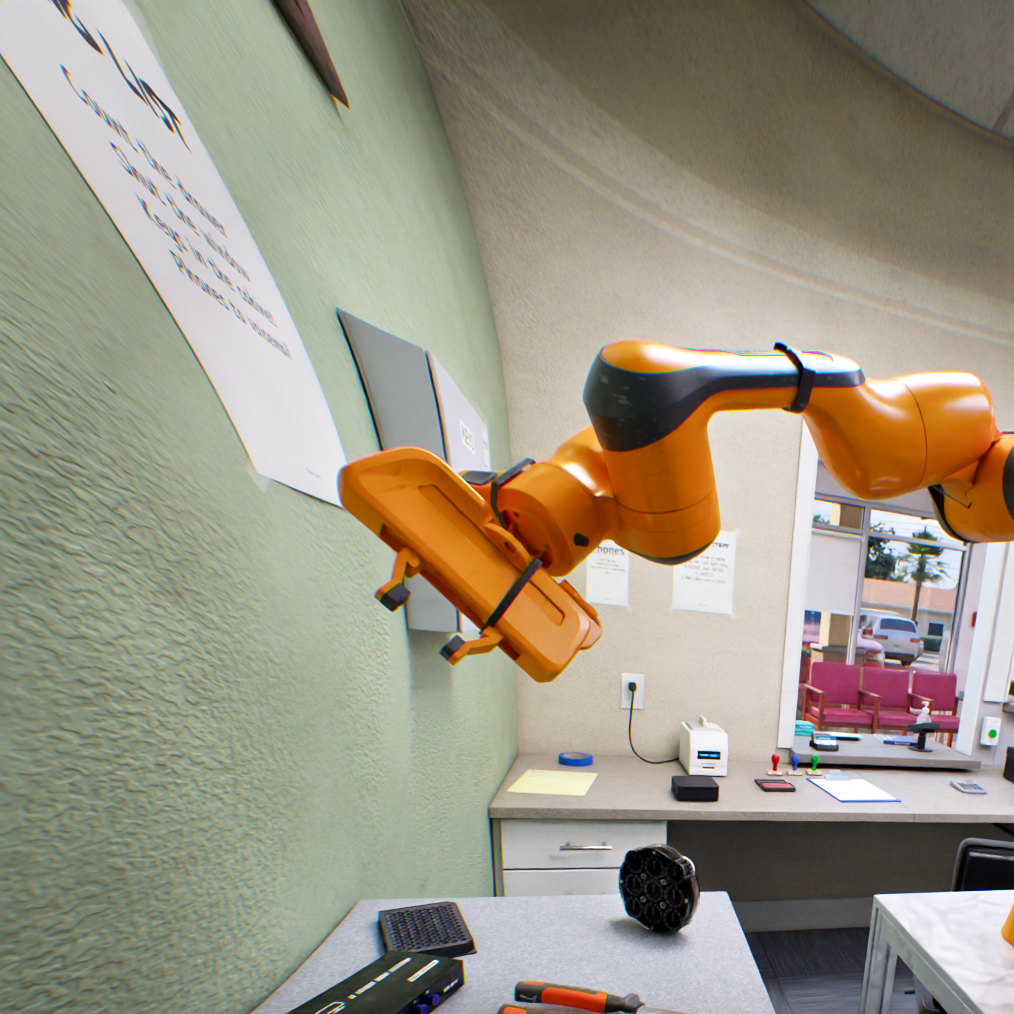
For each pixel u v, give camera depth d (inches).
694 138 81.93
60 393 21.30
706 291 85.08
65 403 21.29
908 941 39.79
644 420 21.42
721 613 97.62
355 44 55.47
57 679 19.00
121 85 28.66
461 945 28.92
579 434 25.37
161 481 22.84
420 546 21.39
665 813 76.33
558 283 80.95
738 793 86.30
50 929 18.71
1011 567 108.46
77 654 19.45
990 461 28.63
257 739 24.62
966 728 117.93
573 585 90.70
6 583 18.71
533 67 78.08
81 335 22.55
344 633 31.74
